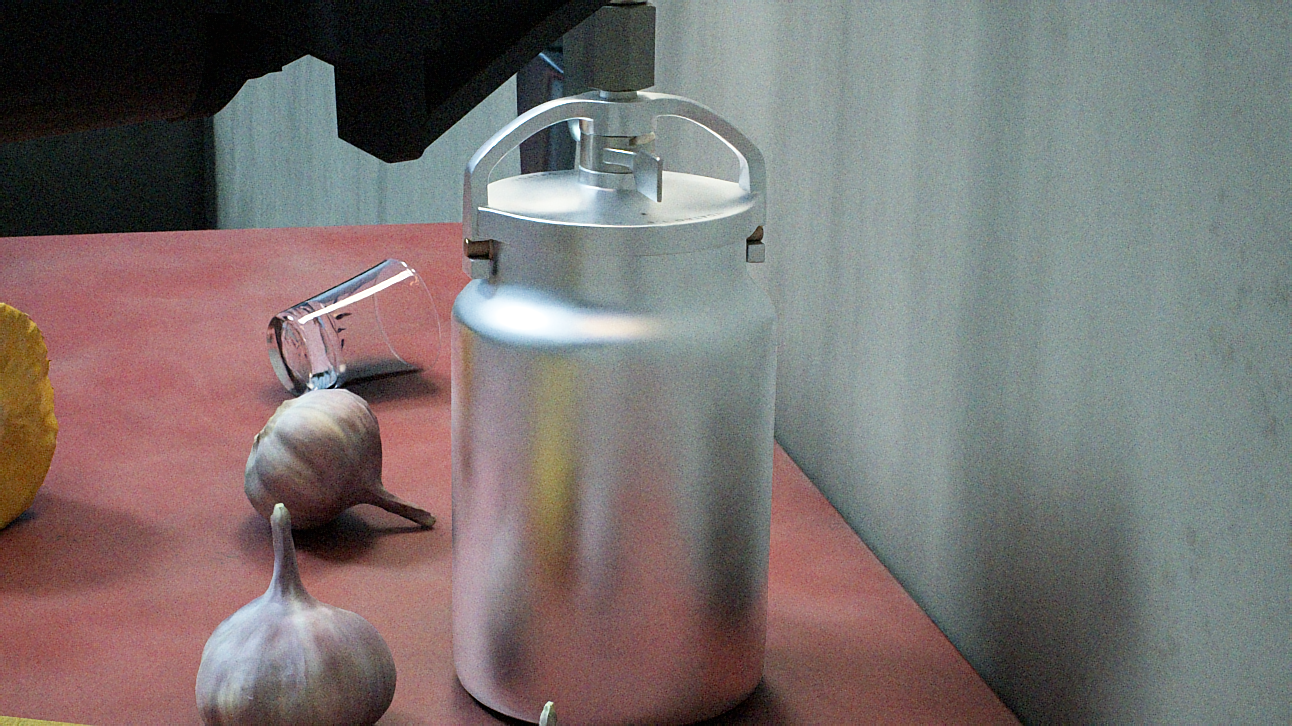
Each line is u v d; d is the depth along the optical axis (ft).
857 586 2.744
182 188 15.826
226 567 2.736
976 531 2.551
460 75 1.419
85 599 2.631
